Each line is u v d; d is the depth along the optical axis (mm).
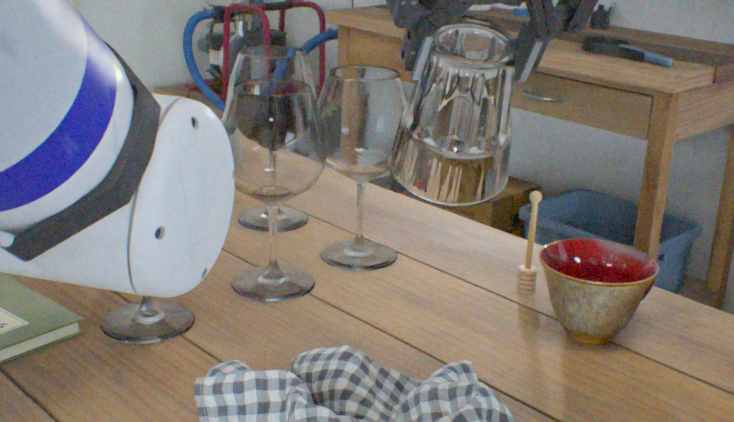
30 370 797
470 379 714
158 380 789
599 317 845
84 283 454
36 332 828
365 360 740
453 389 654
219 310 917
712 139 2605
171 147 424
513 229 2835
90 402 753
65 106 356
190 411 746
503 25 2670
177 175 431
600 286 821
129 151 396
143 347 842
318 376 737
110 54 400
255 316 907
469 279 1007
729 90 2312
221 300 938
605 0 2754
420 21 590
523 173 3122
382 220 1169
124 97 399
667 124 2132
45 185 373
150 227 418
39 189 373
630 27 2714
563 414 760
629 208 2678
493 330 896
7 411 737
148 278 432
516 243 1111
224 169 480
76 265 436
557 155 3004
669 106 2117
